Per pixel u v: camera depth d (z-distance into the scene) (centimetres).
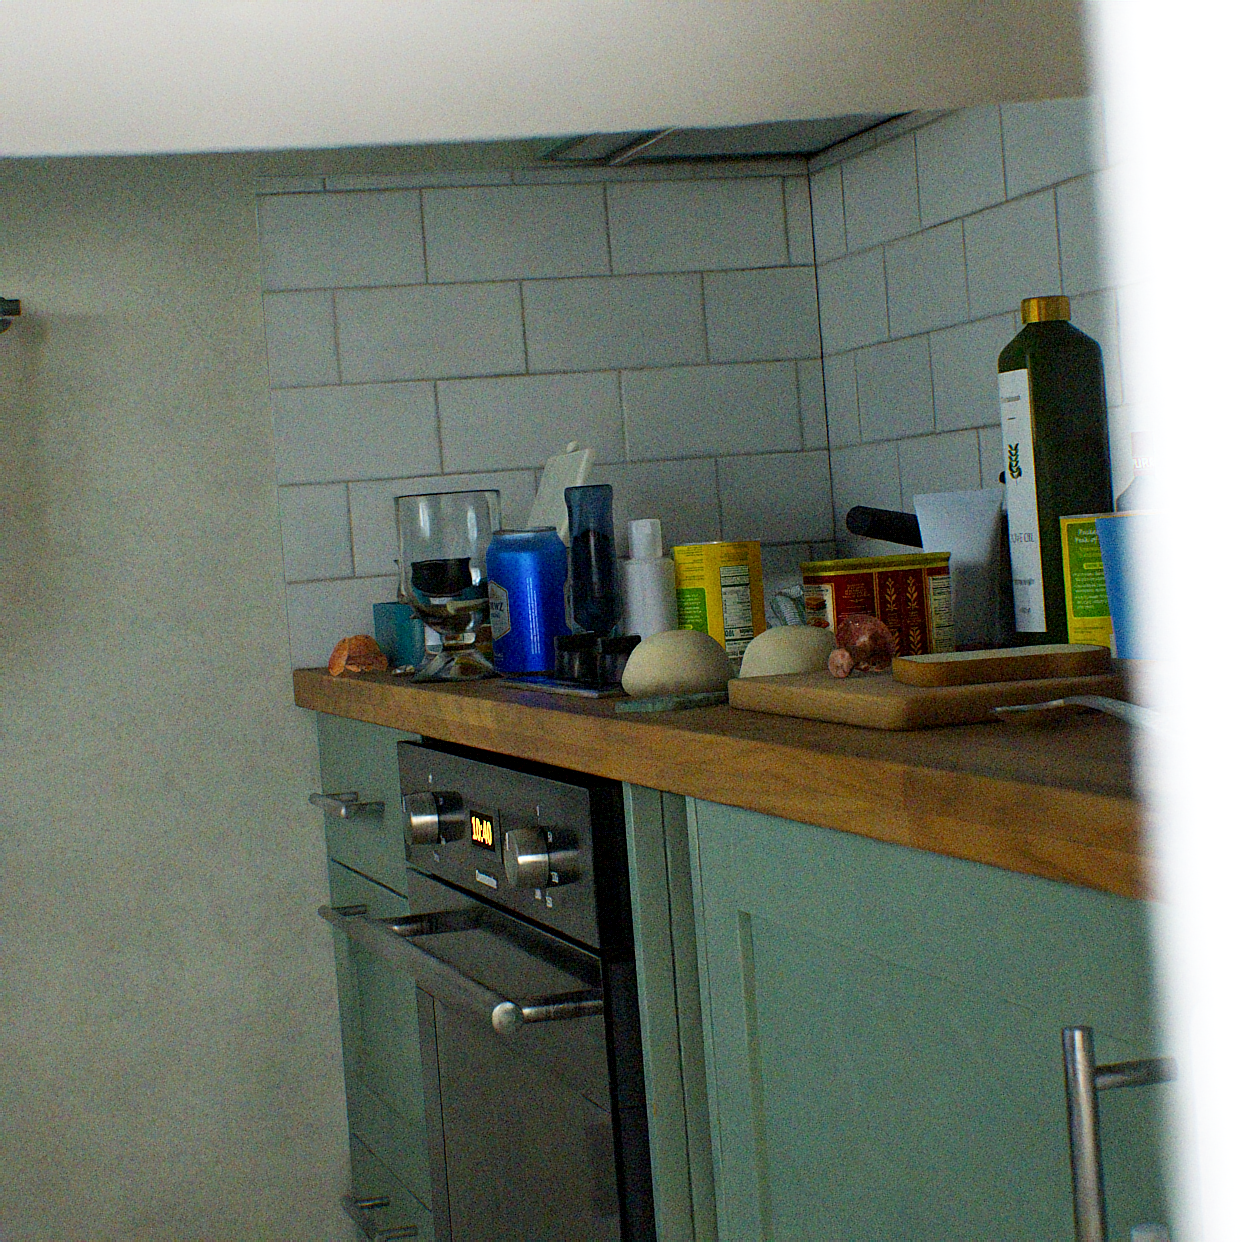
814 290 292.5
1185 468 7.1
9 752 269.7
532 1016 175.1
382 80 44.4
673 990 169.1
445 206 281.2
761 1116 150.2
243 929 276.2
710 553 221.5
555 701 187.0
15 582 269.9
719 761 144.2
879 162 273.3
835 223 286.2
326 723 271.4
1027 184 240.8
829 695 146.8
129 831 273.0
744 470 290.2
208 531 275.2
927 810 116.9
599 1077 172.1
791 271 291.7
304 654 277.0
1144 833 97.5
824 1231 142.3
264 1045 276.8
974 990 120.6
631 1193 171.7
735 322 290.0
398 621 255.9
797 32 42.8
